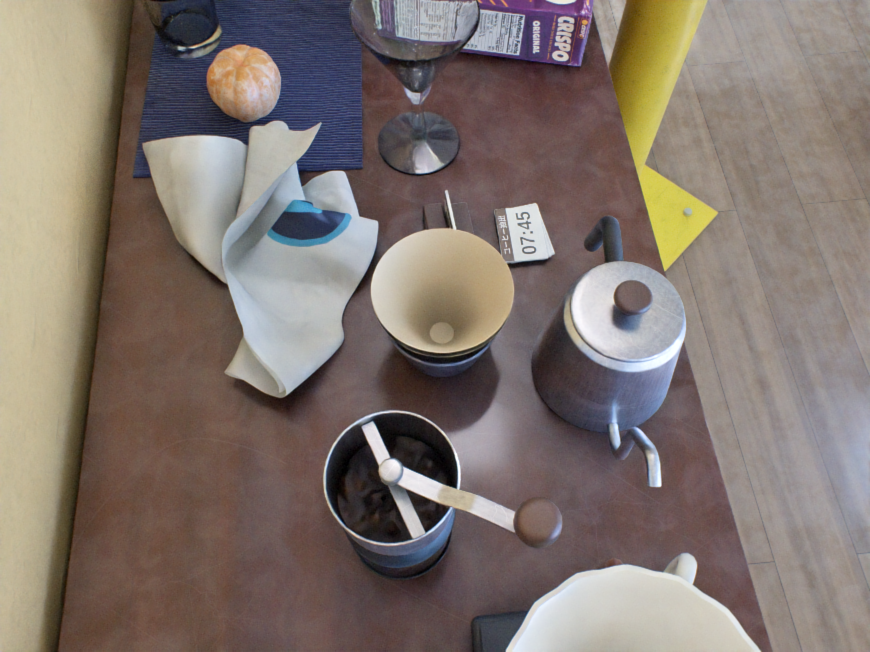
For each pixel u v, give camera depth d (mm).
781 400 1518
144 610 532
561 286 650
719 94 1889
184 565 545
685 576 361
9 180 542
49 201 601
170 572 543
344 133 725
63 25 662
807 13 2015
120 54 799
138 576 542
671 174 1777
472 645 521
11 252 535
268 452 583
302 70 763
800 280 1644
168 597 536
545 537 370
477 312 587
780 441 1479
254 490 570
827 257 1671
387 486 462
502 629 506
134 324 634
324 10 802
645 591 350
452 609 531
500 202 691
